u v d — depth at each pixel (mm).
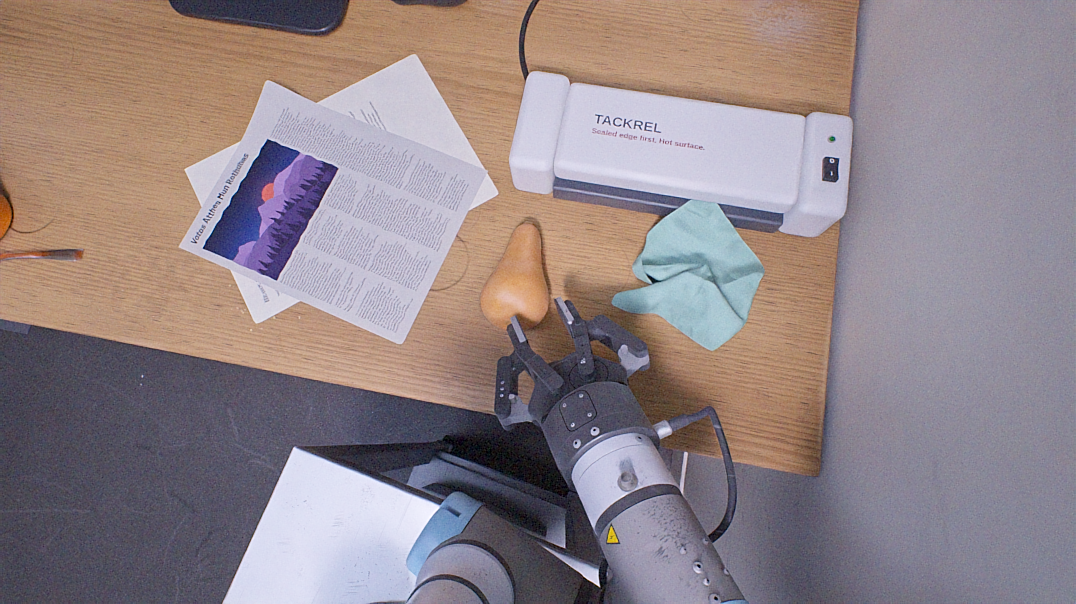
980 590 325
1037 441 305
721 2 643
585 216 590
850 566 465
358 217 597
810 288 564
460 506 370
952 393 379
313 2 646
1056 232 317
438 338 566
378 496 543
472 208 597
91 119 638
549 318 567
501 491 1031
